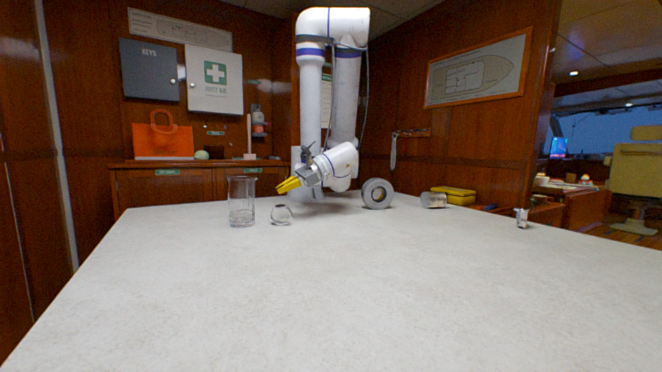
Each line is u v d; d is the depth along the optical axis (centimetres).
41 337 35.2
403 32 204.0
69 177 153.9
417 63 194.5
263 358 32.7
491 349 35.2
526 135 135.8
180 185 146.2
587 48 243.4
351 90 101.5
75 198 156.7
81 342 34.5
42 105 136.0
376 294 47.8
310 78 93.8
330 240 75.0
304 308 43.1
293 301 44.9
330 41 89.7
